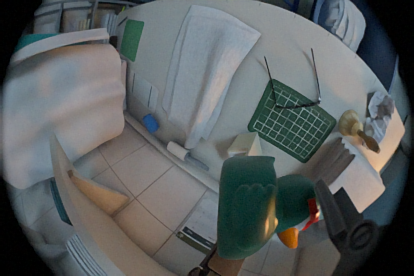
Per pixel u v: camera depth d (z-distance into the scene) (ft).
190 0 0.870
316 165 0.943
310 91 0.770
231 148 1.077
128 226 0.976
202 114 1.173
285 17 0.593
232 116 1.268
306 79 0.751
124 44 1.666
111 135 1.588
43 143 0.620
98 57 0.981
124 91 1.489
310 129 0.877
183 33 1.087
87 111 1.144
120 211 1.074
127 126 2.245
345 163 0.534
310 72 0.706
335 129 0.727
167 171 1.784
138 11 1.215
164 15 1.091
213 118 1.379
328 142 0.805
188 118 1.492
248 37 0.796
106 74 1.218
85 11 1.734
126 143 1.919
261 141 1.207
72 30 1.841
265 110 1.057
